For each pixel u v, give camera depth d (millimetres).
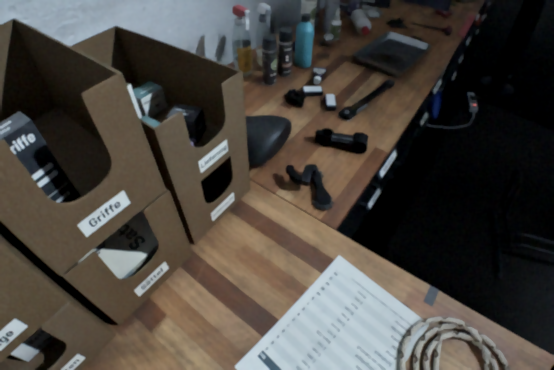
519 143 2040
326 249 652
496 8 3997
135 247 582
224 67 552
